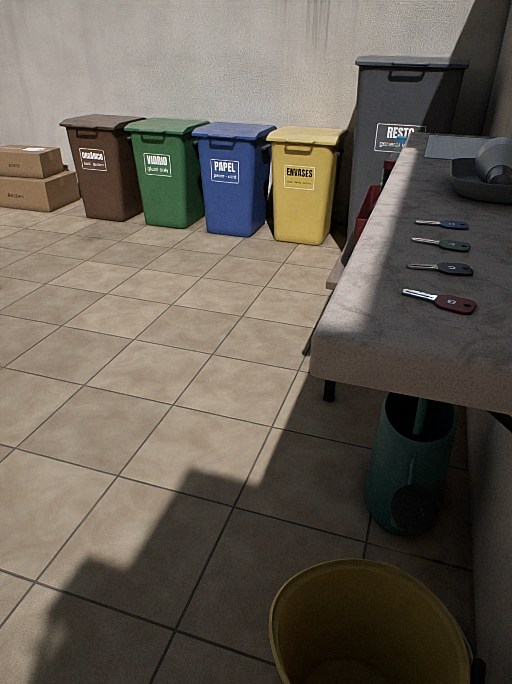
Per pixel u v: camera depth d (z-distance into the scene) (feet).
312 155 8.883
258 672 3.094
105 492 4.309
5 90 11.796
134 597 3.498
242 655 3.179
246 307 7.398
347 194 10.521
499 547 3.126
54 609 3.414
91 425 5.059
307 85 9.779
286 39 9.517
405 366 1.037
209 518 4.093
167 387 5.641
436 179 2.360
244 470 4.562
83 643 3.224
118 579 3.613
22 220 10.782
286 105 10.067
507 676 2.552
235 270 8.605
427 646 2.729
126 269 8.556
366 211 5.214
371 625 3.001
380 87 7.604
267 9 9.380
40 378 5.747
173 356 6.203
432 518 2.808
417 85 7.444
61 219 10.892
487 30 8.532
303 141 8.649
